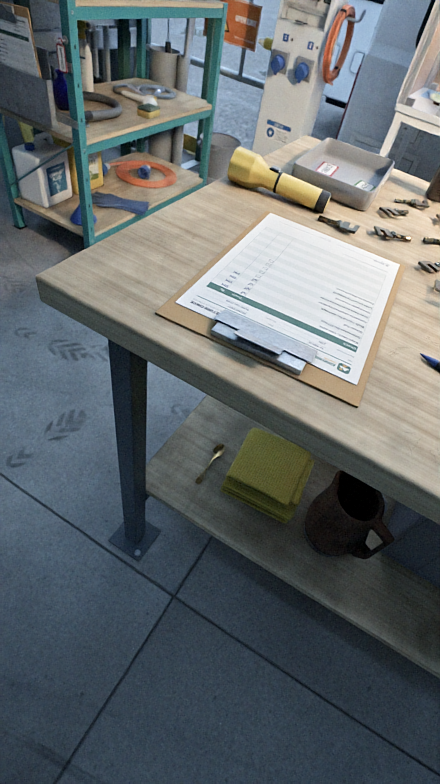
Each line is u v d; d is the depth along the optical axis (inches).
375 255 22.82
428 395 16.20
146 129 65.39
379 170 31.94
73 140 55.55
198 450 37.89
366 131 92.40
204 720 33.04
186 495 34.77
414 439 14.54
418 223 27.41
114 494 44.36
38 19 61.25
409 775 32.89
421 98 66.25
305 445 14.84
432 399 16.09
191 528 43.44
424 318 19.81
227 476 33.93
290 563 32.54
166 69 80.27
